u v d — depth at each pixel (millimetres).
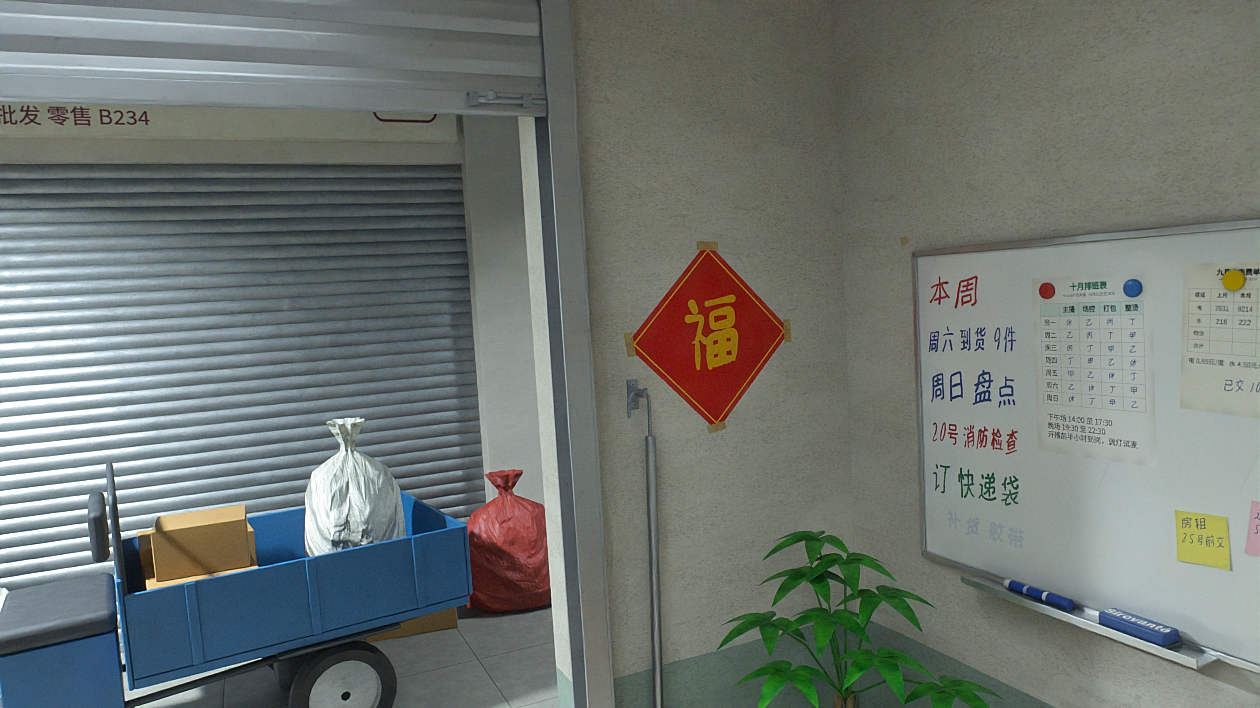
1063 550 1398
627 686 1691
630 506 1674
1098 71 1278
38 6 1164
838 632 1915
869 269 1793
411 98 1367
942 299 1596
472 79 1429
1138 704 1307
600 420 1638
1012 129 1432
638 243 1655
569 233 1502
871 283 1791
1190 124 1160
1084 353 1331
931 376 1640
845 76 1807
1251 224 1086
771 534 1822
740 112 1740
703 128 1704
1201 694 1214
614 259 1635
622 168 1633
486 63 1436
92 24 1189
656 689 1676
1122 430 1283
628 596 1682
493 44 1438
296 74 1309
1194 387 1176
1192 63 1150
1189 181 1169
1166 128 1192
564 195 1494
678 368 1705
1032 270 1407
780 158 1787
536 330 1673
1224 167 1125
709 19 1699
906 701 1468
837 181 1853
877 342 1791
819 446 1866
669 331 1692
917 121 1629
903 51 1645
